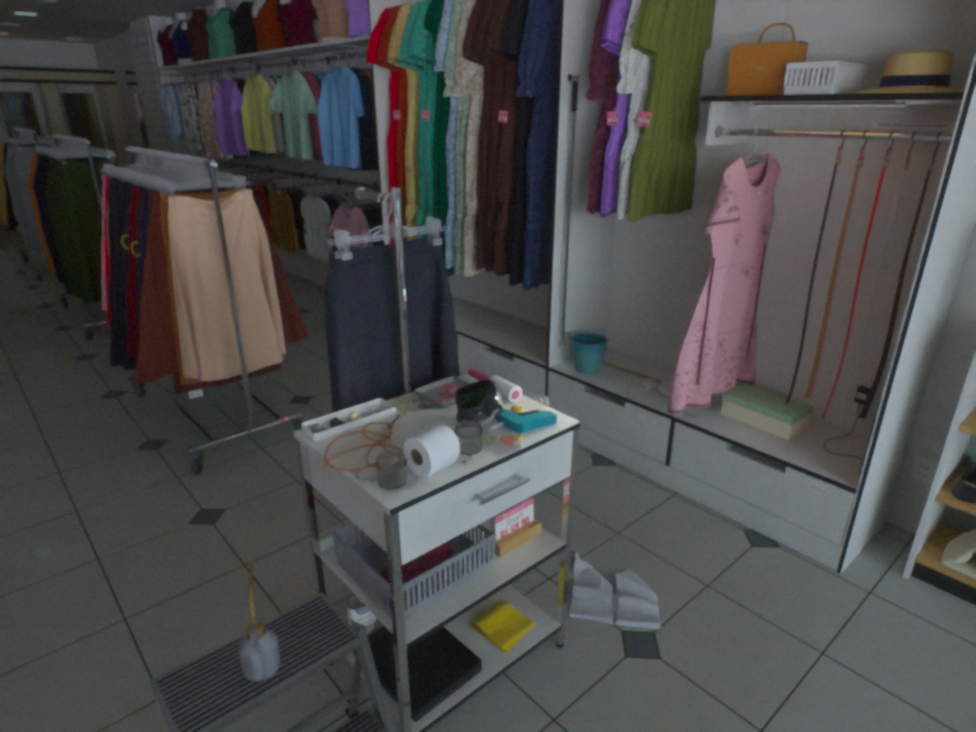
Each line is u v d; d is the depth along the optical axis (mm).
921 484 2430
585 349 3003
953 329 2222
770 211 2533
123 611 2089
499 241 3228
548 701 1778
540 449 1578
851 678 1855
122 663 1893
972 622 2061
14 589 2183
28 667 1878
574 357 3074
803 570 2291
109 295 3153
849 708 1761
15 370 4009
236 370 2868
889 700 1786
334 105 4258
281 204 5526
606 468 2940
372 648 1821
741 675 1863
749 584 2222
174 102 6756
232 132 5728
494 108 3090
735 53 2302
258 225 2730
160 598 2146
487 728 1700
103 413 3448
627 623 2029
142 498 2697
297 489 2766
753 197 2368
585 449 3104
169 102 6898
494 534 1654
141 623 2041
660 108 2466
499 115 3024
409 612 1519
